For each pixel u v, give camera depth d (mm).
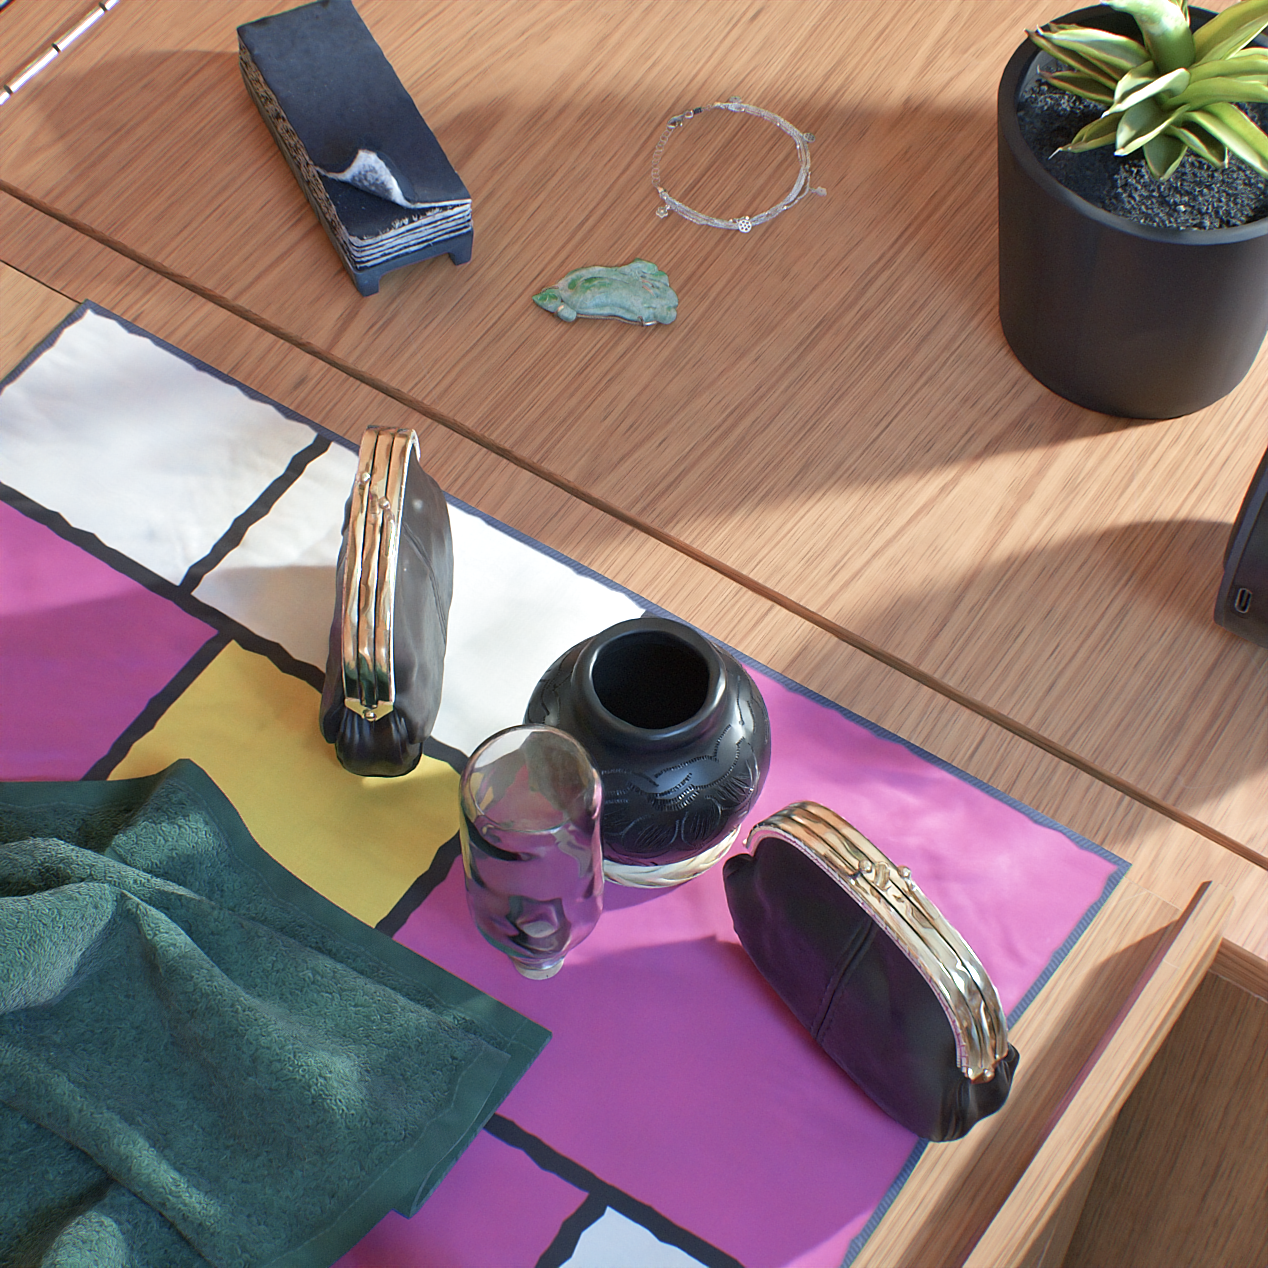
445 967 835
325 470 944
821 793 871
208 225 1039
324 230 1037
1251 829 888
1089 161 929
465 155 1060
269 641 904
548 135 1066
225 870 845
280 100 1030
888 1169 797
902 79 1086
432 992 826
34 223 1040
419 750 859
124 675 896
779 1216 789
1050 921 845
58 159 1060
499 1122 806
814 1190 794
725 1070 816
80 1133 776
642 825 807
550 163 1058
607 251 1031
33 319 985
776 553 951
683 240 1034
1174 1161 985
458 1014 822
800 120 1072
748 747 815
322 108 1027
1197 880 877
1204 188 922
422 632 844
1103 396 976
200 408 960
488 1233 786
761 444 978
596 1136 804
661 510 961
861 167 1057
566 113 1073
